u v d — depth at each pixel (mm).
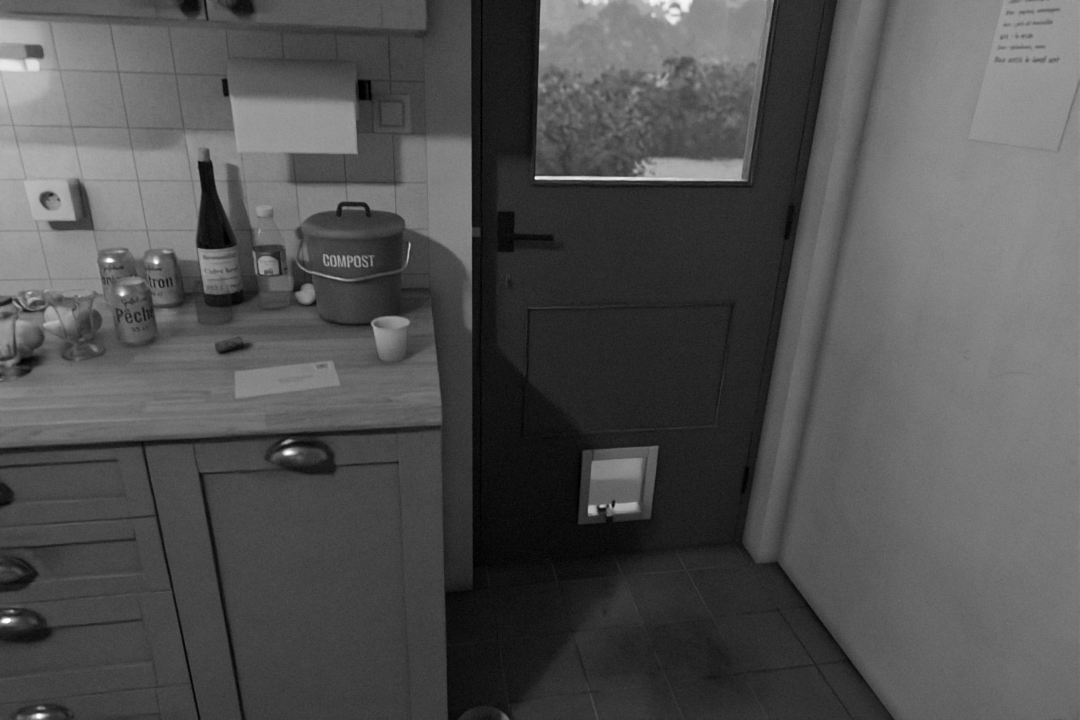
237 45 1409
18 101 1380
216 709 1284
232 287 1486
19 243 1477
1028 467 1281
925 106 1503
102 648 1202
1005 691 1349
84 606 1156
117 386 1124
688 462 2119
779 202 1849
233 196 1515
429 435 1146
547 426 1986
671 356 1970
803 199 1854
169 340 1311
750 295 1940
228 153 1481
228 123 1459
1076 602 1196
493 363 1883
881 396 1679
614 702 1692
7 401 1064
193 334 1343
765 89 1722
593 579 2096
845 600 1852
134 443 1064
